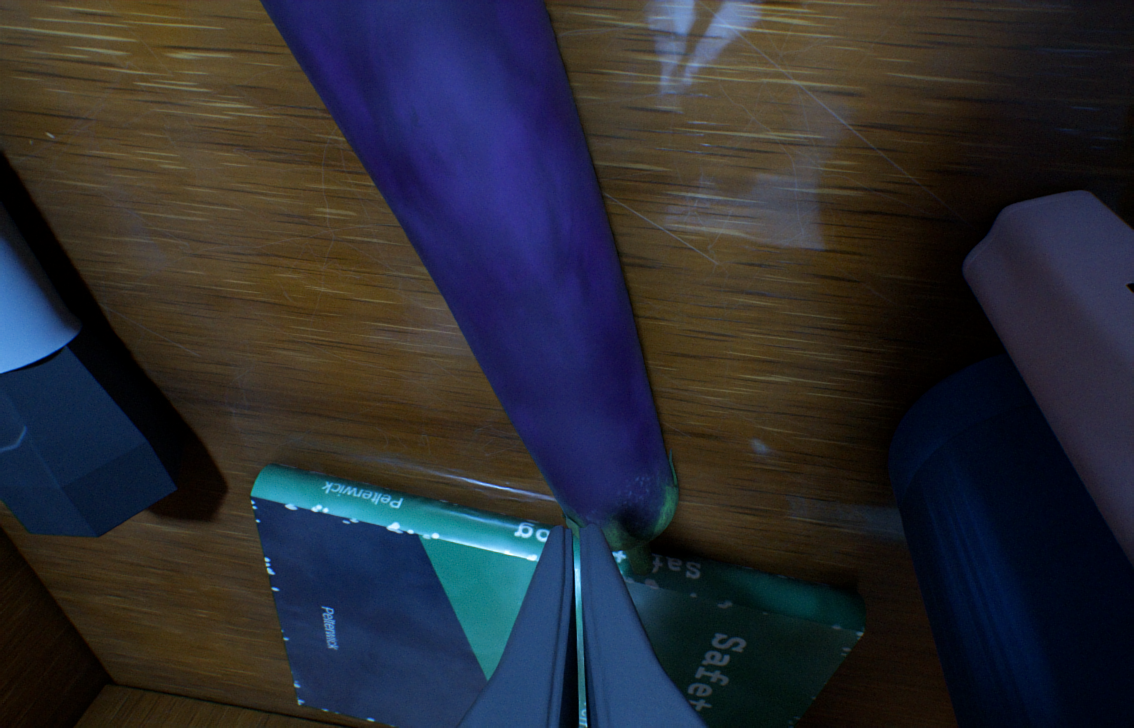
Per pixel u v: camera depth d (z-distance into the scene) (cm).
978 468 15.0
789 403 19.3
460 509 23.6
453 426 21.9
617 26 14.2
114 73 16.6
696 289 17.6
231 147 17.3
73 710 36.2
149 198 18.6
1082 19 12.9
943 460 16.1
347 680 30.1
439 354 20.2
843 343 17.9
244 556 28.4
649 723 6.0
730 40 14.0
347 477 24.3
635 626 7.3
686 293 17.7
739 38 14.0
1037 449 14.3
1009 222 14.5
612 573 8.2
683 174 15.9
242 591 30.1
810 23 13.6
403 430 22.4
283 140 16.9
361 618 26.8
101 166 18.2
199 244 19.2
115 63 16.4
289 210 18.1
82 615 33.8
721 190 15.9
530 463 22.4
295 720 36.6
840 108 14.5
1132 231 12.8
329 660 29.2
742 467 21.0
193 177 18.0
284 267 19.2
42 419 19.4
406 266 18.6
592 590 7.9
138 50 16.2
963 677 13.3
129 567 30.4
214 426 23.8
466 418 21.6
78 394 19.9
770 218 16.2
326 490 23.3
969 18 13.1
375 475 24.0
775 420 19.7
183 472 25.6
